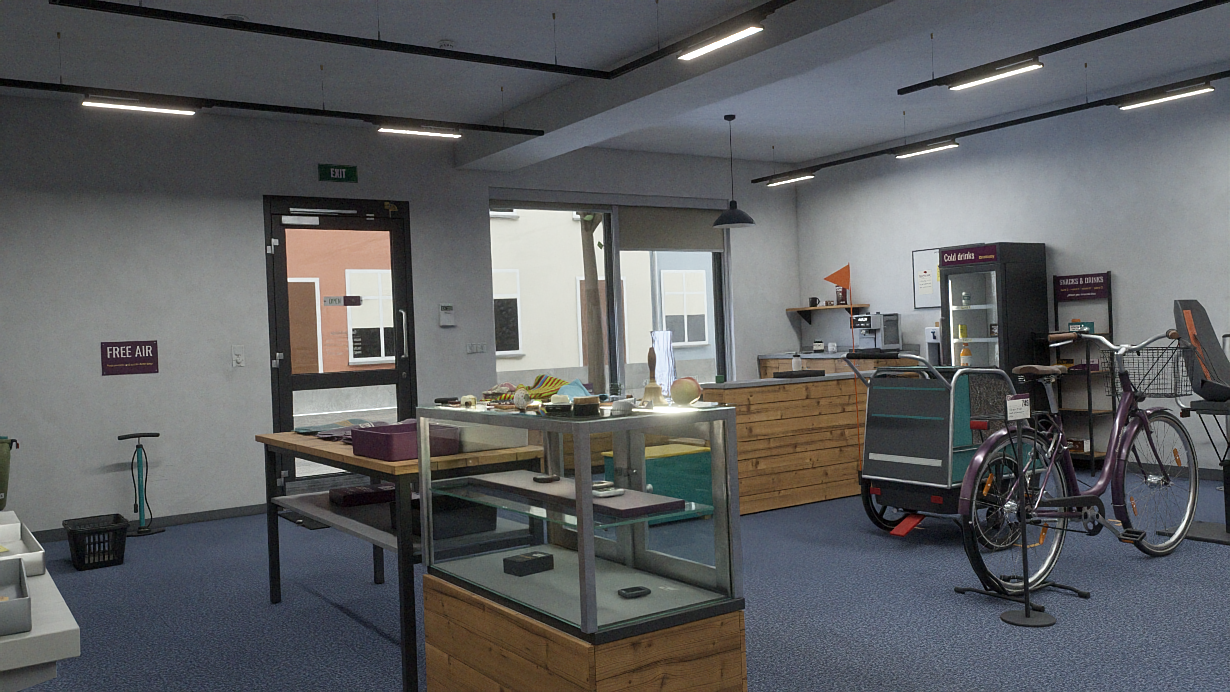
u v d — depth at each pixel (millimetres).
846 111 7886
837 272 5439
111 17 5031
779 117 7997
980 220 8481
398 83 6475
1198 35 6206
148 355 6857
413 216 7945
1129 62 6779
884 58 6368
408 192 7926
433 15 5162
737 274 9810
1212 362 5348
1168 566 4706
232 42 5495
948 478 5031
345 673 3636
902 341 9205
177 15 4179
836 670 3449
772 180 9247
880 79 6908
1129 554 4963
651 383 2745
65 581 5356
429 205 8023
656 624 2530
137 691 3558
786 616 4110
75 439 6613
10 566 1243
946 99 7626
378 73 6220
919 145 7850
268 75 6177
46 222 6549
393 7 5018
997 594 4205
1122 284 7502
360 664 3729
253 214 7264
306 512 4222
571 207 8850
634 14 5275
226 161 7170
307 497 4627
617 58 6095
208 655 3932
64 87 5234
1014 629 3834
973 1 4462
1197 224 7054
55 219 6577
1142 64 6852
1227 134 6879
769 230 10057
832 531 5765
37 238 6519
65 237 6606
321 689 3480
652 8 5190
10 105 6456
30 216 6501
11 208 6445
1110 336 7549
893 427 5352
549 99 6861
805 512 6386
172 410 6939
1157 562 4787
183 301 6992
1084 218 7726
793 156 9845
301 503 4457
